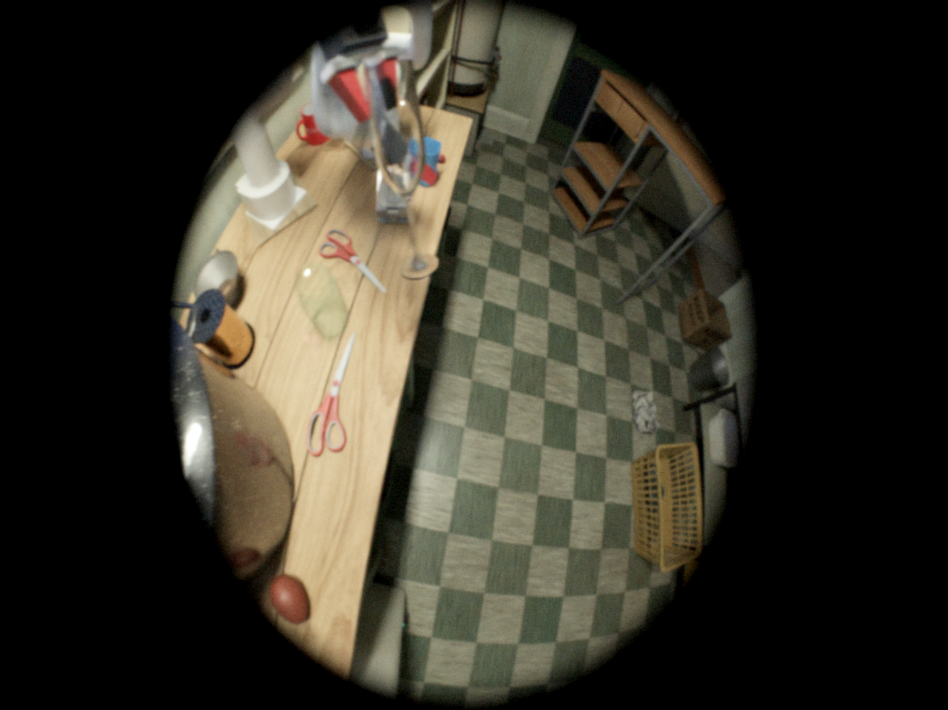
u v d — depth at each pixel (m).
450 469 1.294
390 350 0.522
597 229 2.122
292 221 0.573
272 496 0.323
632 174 1.753
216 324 0.355
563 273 1.859
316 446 0.437
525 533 1.250
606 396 1.594
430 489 1.246
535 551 1.226
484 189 2.002
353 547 0.396
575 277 1.870
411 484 1.238
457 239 1.776
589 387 1.591
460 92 1.691
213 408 0.230
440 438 1.336
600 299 1.851
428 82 1.084
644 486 1.420
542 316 1.696
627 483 1.428
